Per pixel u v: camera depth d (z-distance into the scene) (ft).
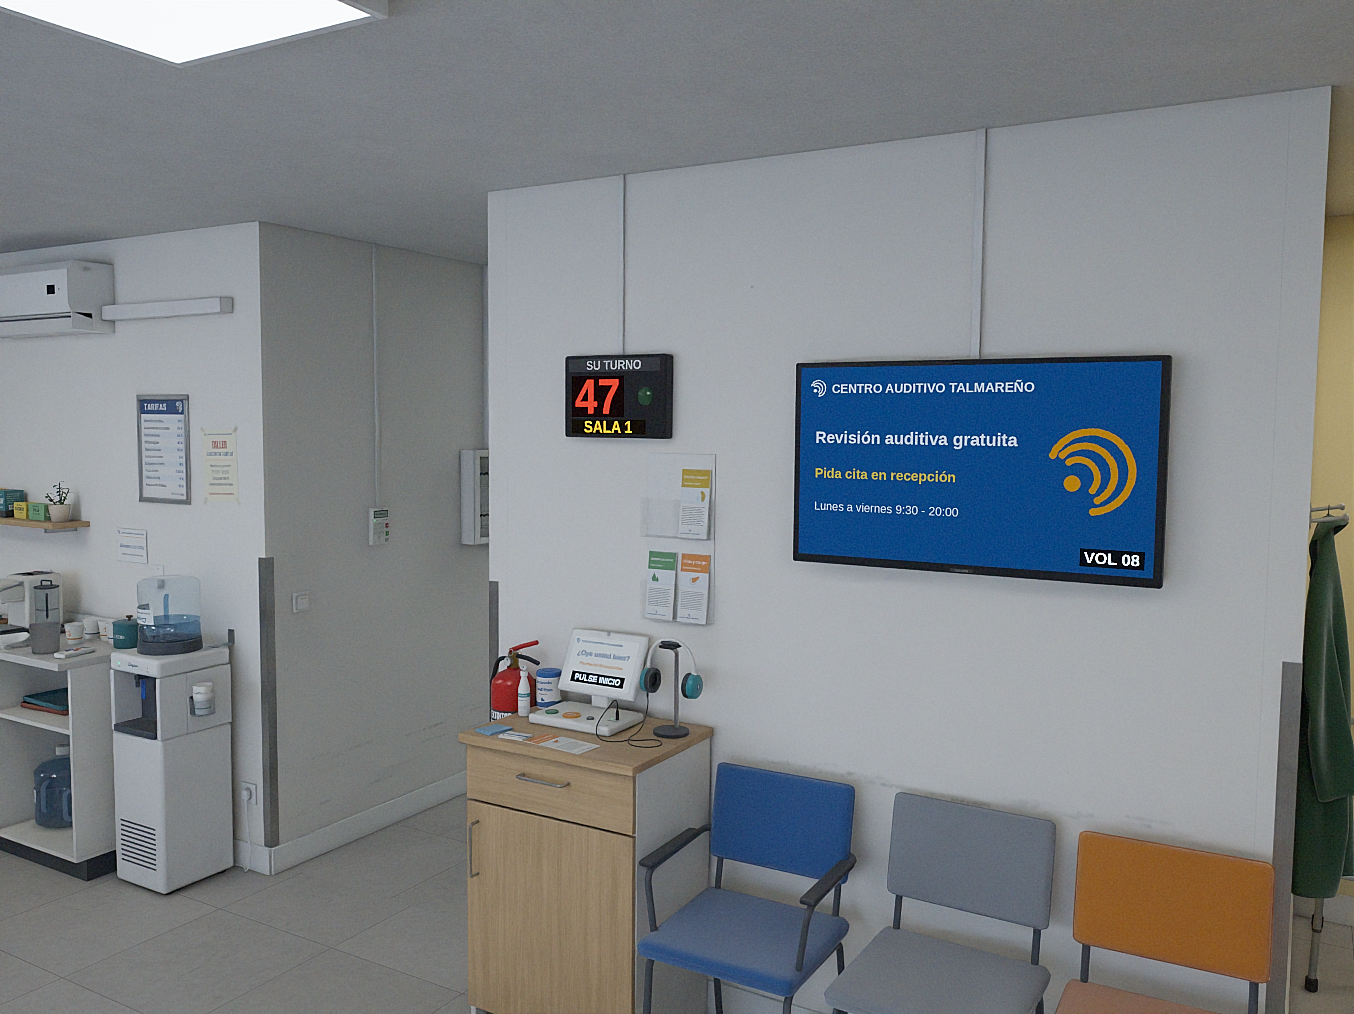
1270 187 8.286
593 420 11.318
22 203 12.912
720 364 10.726
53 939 12.688
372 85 8.253
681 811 10.524
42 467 16.650
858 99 8.499
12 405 16.956
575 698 11.856
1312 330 8.205
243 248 14.089
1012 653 9.469
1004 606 9.479
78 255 15.871
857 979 8.841
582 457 11.619
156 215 13.598
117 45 7.054
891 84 8.118
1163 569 8.633
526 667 11.281
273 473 14.291
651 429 10.975
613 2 6.583
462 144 9.985
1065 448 8.877
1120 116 8.781
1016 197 9.224
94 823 14.329
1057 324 9.119
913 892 9.601
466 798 17.561
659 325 11.046
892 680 10.032
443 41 7.284
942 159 9.517
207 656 14.172
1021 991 8.678
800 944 8.943
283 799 14.668
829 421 9.889
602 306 11.377
